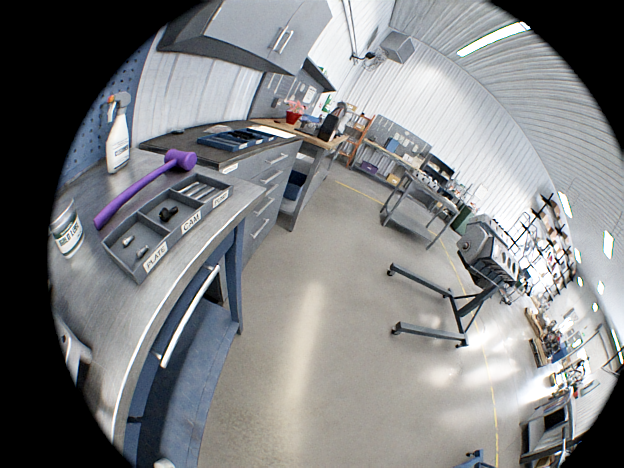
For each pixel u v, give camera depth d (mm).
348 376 1022
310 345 1075
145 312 120
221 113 725
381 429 804
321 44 971
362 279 1717
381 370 1139
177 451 186
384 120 3721
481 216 1186
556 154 2016
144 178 194
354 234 2198
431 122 3564
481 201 4788
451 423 930
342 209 2522
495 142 3394
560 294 6556
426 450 718
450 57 1978
